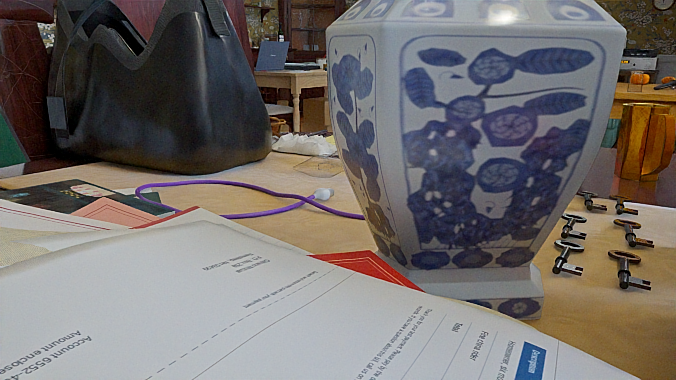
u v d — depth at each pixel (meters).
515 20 0.265
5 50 0.778
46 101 0.819
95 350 0.151
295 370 0.159
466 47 0.263
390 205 0.295
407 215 0.296
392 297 0.229
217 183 0.645
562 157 0.287
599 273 0.397
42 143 0.807
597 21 0.270
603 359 0.284
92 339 0.156
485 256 0.316
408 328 0.203
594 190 0.641
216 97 0.673
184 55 0.665
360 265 0.265
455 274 0.320
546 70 0.271
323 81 4.234
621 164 0.701
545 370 0.189
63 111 0.728
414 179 0.284
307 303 0.208
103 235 0.230
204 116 0.657
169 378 0.145
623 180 0.691
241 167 0.738
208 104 0.662
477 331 0.209
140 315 0.172
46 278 0.185
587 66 0.272
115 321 0.167
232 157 0.695
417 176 0.284
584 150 0.287
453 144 0.278
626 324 0.322
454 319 0.216
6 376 0.137
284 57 4.316
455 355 0.188
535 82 0.272
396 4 0.263
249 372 0.154
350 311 0.209
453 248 0.311
